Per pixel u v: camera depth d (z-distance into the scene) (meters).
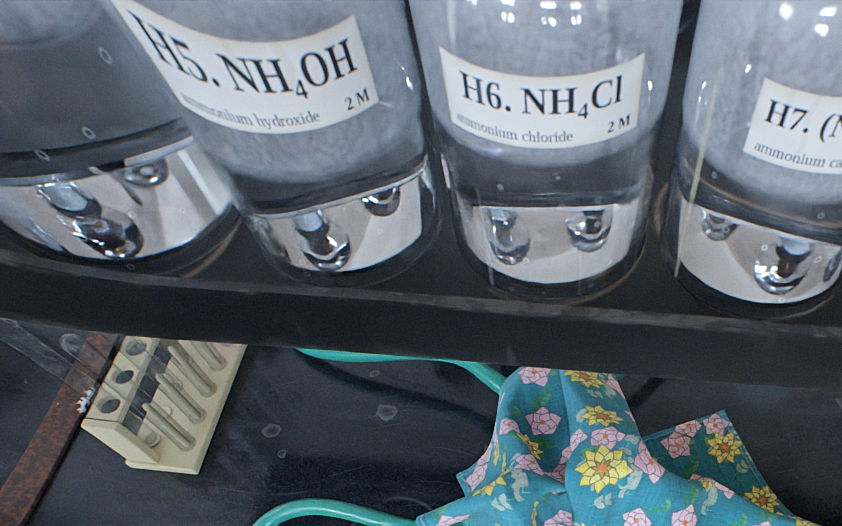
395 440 0.597
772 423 0.607
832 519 0.568
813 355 0.194
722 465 0.587
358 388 0.619
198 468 0.579
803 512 0.570
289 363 0.630
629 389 0.621
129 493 0.573
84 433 0.597
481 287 0.230
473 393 0.618
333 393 0.617
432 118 0.267
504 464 0.474
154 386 0.619
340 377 0.624
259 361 0.631
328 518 0.564
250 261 0.235
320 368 0.628
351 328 0.205
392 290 0.229
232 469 0.583
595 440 0.432
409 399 0.615
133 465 0.576
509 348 0.209
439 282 0.231
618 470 0.417
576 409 0.467
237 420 0.604
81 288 0.196
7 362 0.626
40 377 0.621
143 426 0.589
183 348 0.625
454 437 0.598
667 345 0.197
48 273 0.191
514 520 0.422
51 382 0.619
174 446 0.581
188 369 0.570
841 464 0.590
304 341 0.218
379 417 0.606
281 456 0.589
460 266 0.234
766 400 0.617
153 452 0.566
